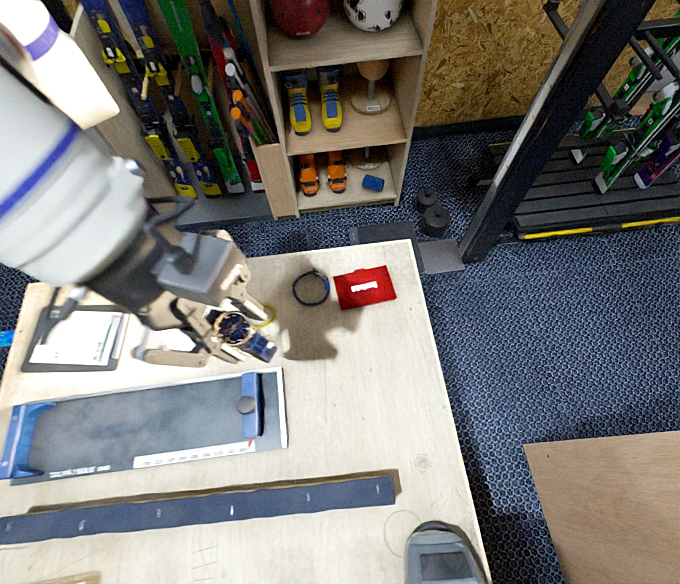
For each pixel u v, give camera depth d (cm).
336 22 128.0
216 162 209.6
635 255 177.3
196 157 173.3
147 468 60.9
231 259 24.7
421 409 63.1
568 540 113.2
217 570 54.7
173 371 67.6
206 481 59.8
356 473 59.4
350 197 188.1
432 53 169.8
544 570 128.1
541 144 112.5
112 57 136.0
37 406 62.7
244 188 203.8
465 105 197.9
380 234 184.5
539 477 126.1
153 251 26.2
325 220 193.8
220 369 67.5
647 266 175.5
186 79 164.6
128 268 25.3
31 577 55.3
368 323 70.1
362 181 192.2
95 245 22.6
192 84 149.1
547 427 147.1
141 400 64.9
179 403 64.4
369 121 158.8
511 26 162.7
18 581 55.1
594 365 156.9
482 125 210.7
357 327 69.8
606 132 161.6
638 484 82.9
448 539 50.3
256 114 147.2
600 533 97.9
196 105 176.7
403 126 156.8
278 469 60.1
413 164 206.7
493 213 143.6
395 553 54.7
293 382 65.9
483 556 54.1
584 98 98.7
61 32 67.1
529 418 149.0
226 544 56.0
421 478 58.7
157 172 178.4
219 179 207.2
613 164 152.7
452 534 51.2
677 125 211.8
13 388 67.5
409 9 129.7
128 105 157.4
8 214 19.4
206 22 106.6
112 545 56.6
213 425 62.6
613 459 89.8
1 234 20.0
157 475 60.4
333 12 130.6
